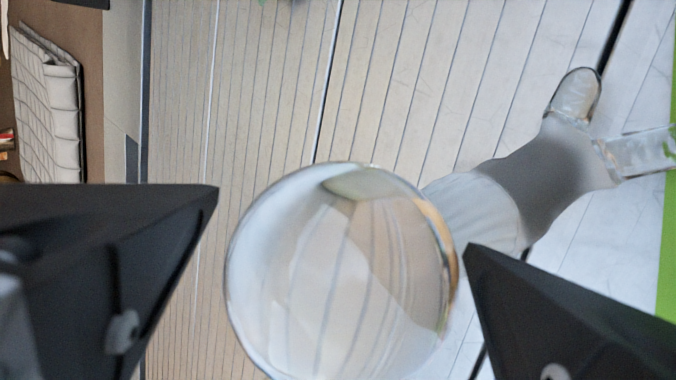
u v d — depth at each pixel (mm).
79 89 653
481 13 183
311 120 274
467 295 206
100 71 591
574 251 168
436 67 202
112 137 588
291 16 275
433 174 212
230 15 328
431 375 229
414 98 214
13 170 1558
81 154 695
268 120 309
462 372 214
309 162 281
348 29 240
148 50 473
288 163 298
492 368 78
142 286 57
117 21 514
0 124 1703
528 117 174
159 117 458
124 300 51
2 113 1596
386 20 220
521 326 72
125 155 558
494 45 180
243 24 317
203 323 445
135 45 480
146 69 480
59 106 653
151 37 446
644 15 141
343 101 251
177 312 496
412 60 212
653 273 149
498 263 85
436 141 208
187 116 407
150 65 458
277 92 295
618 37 148
